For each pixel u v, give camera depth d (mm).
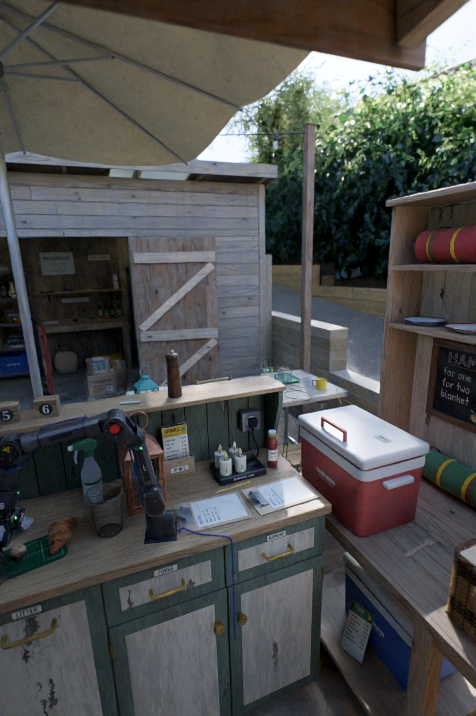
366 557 1241
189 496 1390
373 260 6268
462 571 964
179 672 1257
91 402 1403
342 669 1510
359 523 1313
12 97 1811
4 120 1957
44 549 1145
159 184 3723
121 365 5154
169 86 1632
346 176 5726
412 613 1068
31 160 3122
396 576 1164
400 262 1657
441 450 1738
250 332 4448
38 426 1215
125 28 1306
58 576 1047
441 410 1702
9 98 1823
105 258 6494
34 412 1321
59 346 6540
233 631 1306
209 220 3981
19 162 3096
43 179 3364
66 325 5941
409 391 1854
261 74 1288
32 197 3364
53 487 1431
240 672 1362
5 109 1888
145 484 1124
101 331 6739
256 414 1638
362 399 3165
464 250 1350
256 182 4109
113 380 4891
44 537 1196
